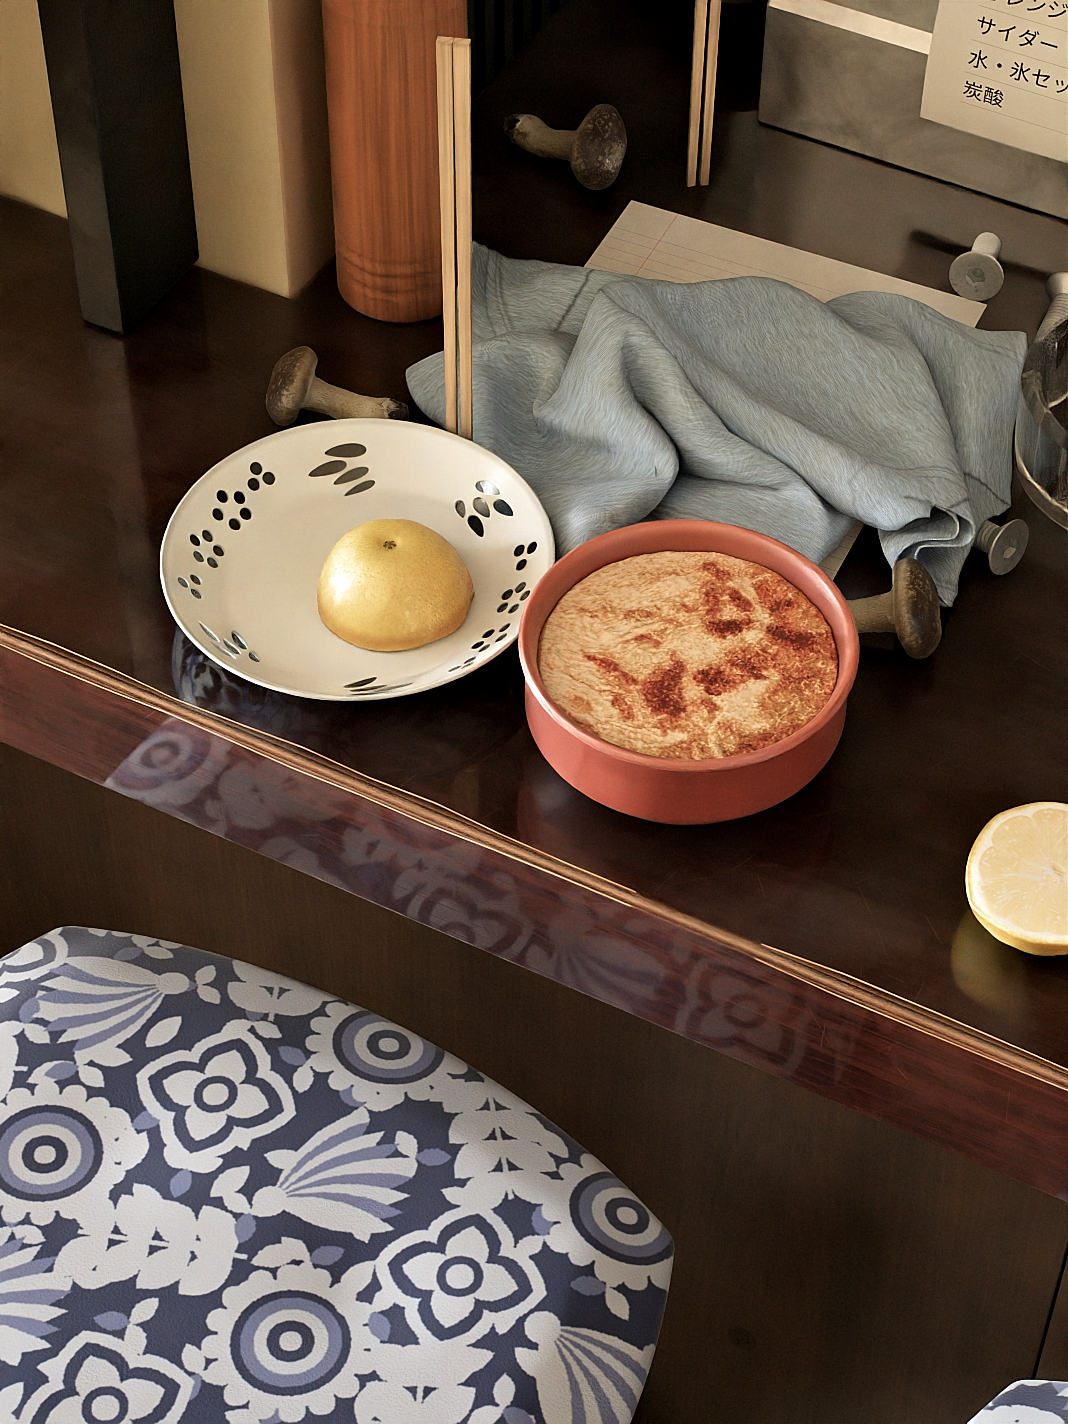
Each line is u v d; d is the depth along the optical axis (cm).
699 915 103.3
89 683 111.3
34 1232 127.4
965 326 123.0
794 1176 151.1
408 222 120.5
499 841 105.5
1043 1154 102.0
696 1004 106.1
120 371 122.5
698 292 119.2
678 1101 151.7
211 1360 123.2
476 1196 128.8
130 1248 126.9
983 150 129.2
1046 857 101.7
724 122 134.4
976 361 119.8
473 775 107.6
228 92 119.5
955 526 113.5
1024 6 123.7
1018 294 126.3
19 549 115.3
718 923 103.0
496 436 117.0
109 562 114.9
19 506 116.9
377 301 123.9
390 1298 125.6
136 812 158.4
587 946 107.0
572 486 114.8
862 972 101.6
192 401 121.2
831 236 128.8
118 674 110.8
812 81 131.2
